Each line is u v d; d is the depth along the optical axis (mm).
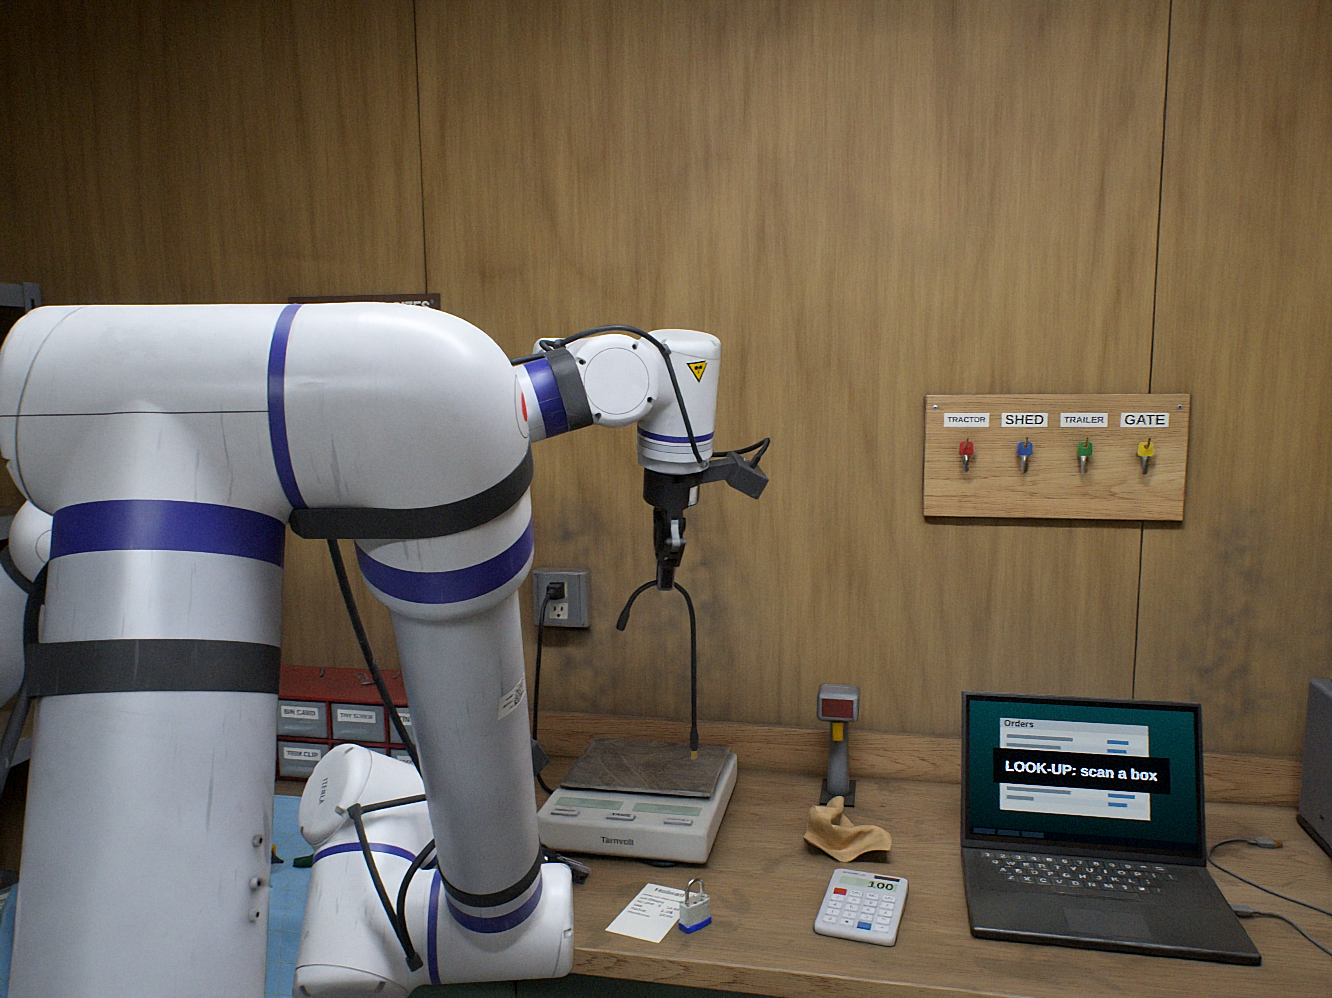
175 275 1946
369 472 555
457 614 633
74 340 538
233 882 512
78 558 516
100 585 510
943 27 1612
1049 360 1648
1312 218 1544
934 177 1645
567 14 1728
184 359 536
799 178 1688
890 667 1771
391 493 567
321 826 966
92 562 513
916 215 1659
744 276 1729
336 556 726
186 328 547
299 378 538
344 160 1845
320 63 1829
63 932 476
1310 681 1549
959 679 1750
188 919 491
